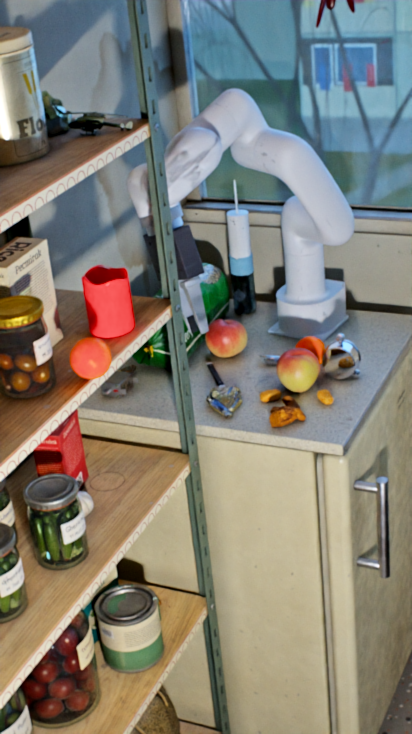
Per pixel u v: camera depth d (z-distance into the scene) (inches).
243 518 83.18
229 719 94.27
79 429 77.84
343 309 93.13
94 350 64.62
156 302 75.12
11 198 58.03
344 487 78.17
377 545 87.49
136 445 84.20
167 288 75.25
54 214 82.81
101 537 73.03
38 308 63.15
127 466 80.47
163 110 96.57
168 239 72.66
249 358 89.31
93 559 70.99
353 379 84.51
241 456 80.51
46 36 79.19
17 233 78.30
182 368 76.88
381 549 80.91
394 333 90.71
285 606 85.58
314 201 82.18
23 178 60.96
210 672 91.21
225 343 88.12
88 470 80.51
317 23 84.91
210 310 91.89
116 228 91.49
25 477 80.51
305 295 90.58
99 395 86.26
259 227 98.47
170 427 81.89
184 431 80.46
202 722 95.88
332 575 82.24
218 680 89.87
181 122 99.23
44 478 70.48
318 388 83.81
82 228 86.65
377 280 96.13
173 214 78.45
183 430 80.45
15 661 63.21
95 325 70.75
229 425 80.25
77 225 85.93
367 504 83.35
